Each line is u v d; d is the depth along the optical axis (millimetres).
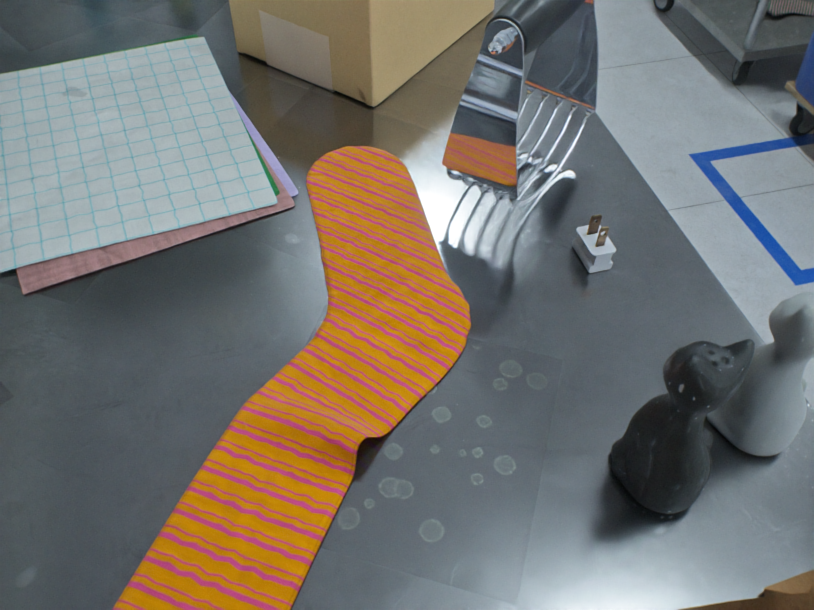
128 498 418
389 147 627
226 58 712
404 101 670
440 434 447
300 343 490
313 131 640
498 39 465
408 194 584
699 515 415
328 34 636
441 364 477
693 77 2241
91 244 541
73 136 623
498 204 581
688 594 387
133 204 569
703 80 2231
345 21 616
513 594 386
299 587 385
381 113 658
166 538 401
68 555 397
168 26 748
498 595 385
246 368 476
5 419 450
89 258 534
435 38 699
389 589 386
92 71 686
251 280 526
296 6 636
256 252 544
